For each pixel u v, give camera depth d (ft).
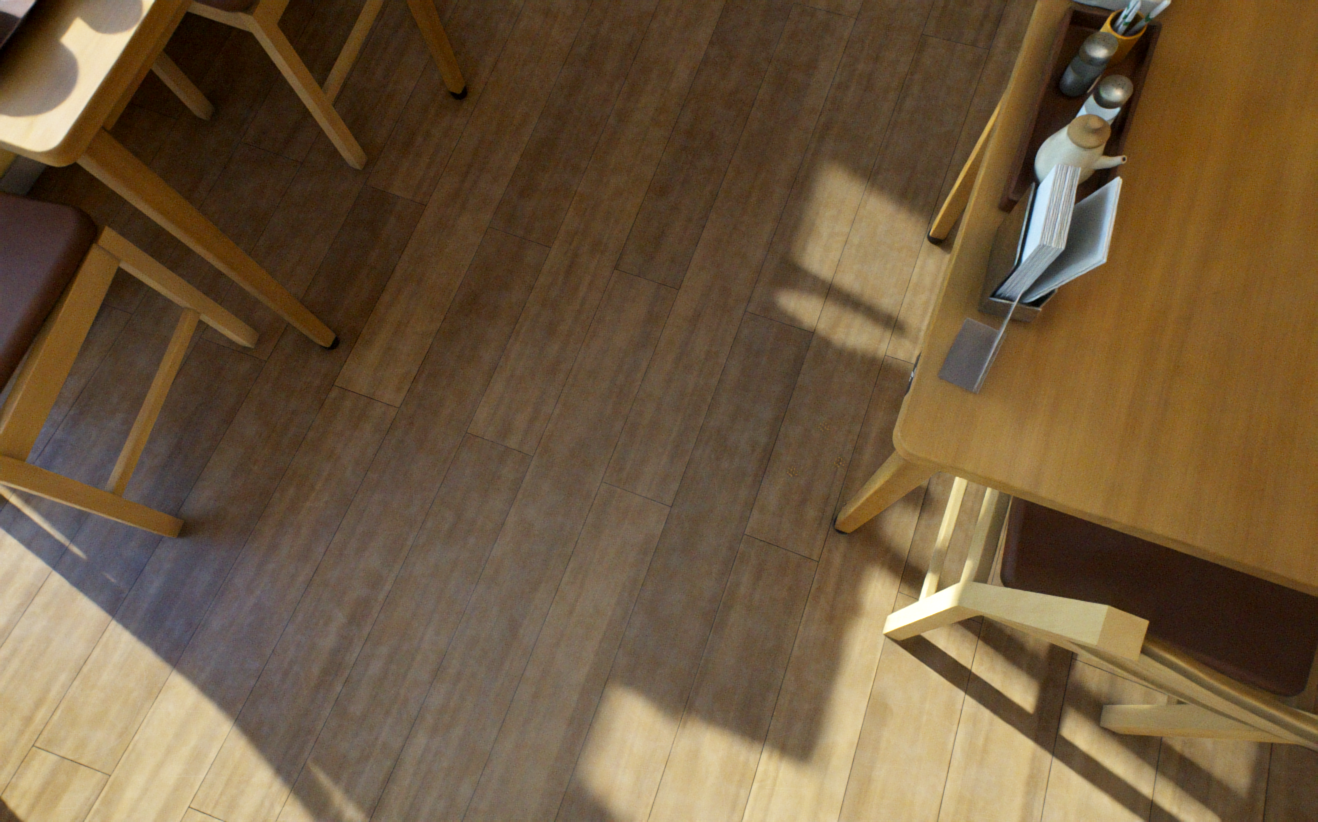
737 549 4.884
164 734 4.750
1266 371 2.634
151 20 3.296
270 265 5.628
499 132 5.870
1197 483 2.540
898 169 5.614
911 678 4.623
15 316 3.922
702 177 5.680
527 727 4.646
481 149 5.835
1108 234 2.366
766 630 4.735
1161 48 3.004
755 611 4.770
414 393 5.297
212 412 5.324
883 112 5.755
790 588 4.800
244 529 5.080
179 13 3.566
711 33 6.031
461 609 4.862
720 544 4.898
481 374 5.315
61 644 4.933
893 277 5.375
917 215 5.501
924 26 5.942
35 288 3.961
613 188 5.690
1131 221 2.812
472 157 5.819
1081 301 2.736
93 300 4.200
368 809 4.571
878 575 4.799
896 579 4.787
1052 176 2.422
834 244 5.471
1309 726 2.112
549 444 5.145
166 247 5.701
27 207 4.093
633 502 5.003
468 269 5.553
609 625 4.788
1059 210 2.379
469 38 6.121
